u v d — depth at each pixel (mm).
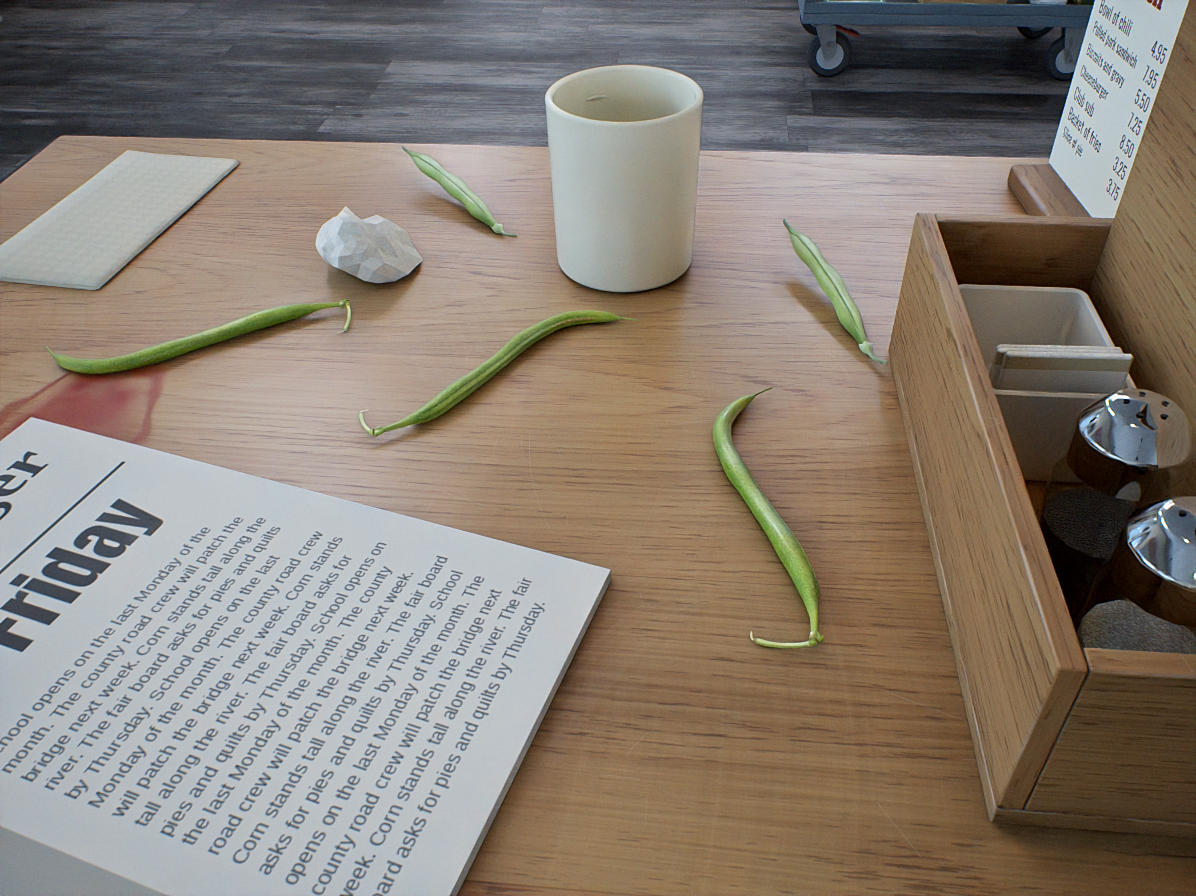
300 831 296
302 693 333
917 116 2608
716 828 300
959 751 319
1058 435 386
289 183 646
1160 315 379
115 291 546
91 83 2896
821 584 374
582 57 2994
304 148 688
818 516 402
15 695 335
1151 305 387
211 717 327
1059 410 379
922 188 625
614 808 306
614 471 425
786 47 3031
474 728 322
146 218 606
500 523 402
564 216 520
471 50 3058
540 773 316
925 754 319
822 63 2805
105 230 594
